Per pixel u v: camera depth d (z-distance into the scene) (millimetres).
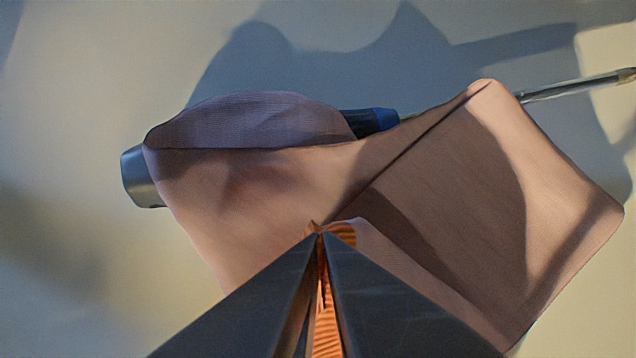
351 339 62
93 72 196
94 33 200
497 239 171
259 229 161
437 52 193
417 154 168
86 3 203
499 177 172
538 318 168
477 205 173
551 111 186
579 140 183
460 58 192
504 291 166
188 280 175
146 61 196
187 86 193
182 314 172
